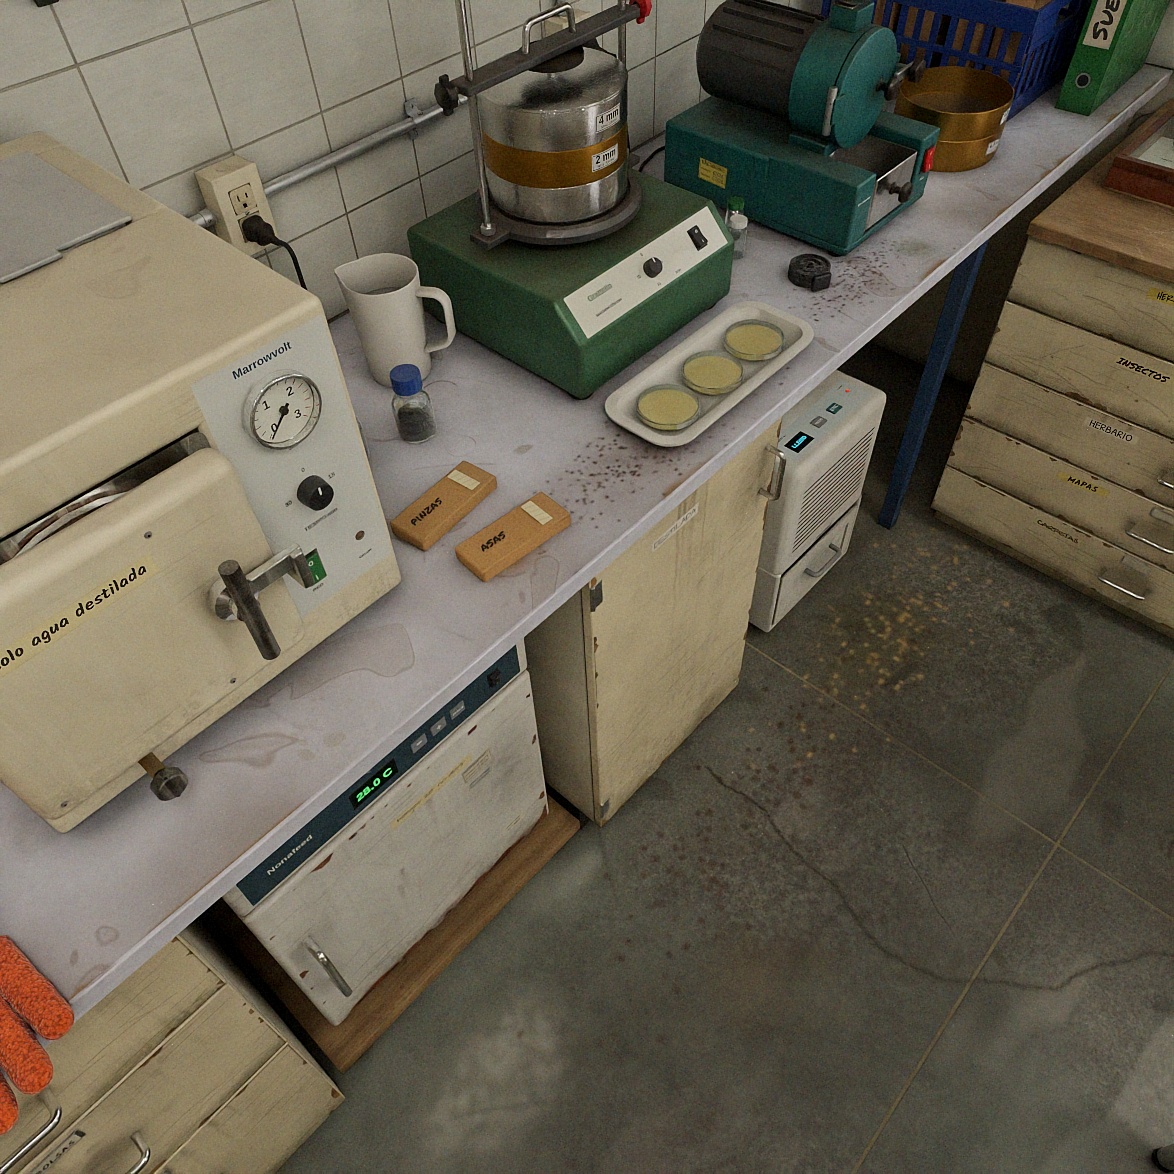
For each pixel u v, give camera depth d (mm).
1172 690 2081
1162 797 1919
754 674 2140
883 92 1563
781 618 2174
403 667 1081
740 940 1757
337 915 1365
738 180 1638
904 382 2799
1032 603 2248
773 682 2125
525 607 1133
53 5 1044
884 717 2057
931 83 1847
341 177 1417
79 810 926
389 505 1253
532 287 1292
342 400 907
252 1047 1197
